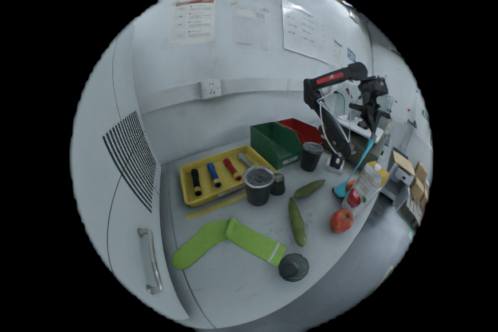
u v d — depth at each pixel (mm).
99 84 85
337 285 499
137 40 216
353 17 470
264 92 694
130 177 217
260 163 548
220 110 625
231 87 565
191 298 147
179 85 457
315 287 550
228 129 707
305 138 717
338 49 761
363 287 334
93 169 88
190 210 370
